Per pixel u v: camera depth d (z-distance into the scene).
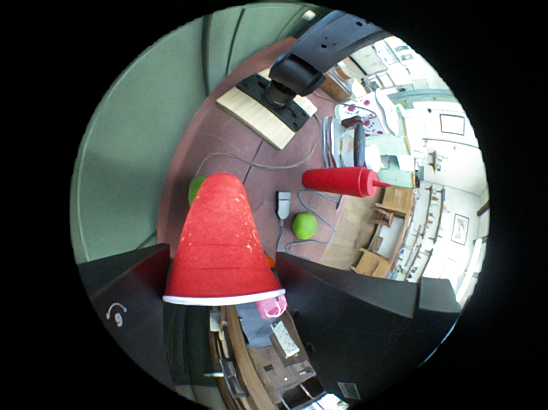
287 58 0.067
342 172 0.186
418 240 1.330
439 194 0.935
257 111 0.196
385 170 1.529
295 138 0.265
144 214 0.157
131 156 0.072
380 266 1.581
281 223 0.290
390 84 0.974
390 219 1.580
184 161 0.179
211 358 0.308
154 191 0.184
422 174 1.261
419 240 1.306
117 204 0.064
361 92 0.290
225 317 0.165
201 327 0.587
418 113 0.404
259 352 1.720
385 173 1.607
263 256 0.068
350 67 1.044
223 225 0.061
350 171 0.171
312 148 0.288
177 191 0.187
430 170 0.964
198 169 0.193
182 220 0.203
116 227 0.064
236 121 0.201
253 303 1.321
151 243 0.196
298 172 0.291
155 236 0.219
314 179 0.252
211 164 0.206
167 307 0.259
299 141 0.272
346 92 0.219
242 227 0.069
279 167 0.262
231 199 0.081
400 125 0.683
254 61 0.149
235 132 0.208
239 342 0.118
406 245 1.527
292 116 0.219
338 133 0.267
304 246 0.359
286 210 0.281
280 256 0.067
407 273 1.319
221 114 0.182
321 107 0.270
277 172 0.269
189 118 0.196
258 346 1.901
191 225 0.058
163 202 0.175
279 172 0.271
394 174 1.438
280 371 1.117
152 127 0.090
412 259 1.334
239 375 0.054
